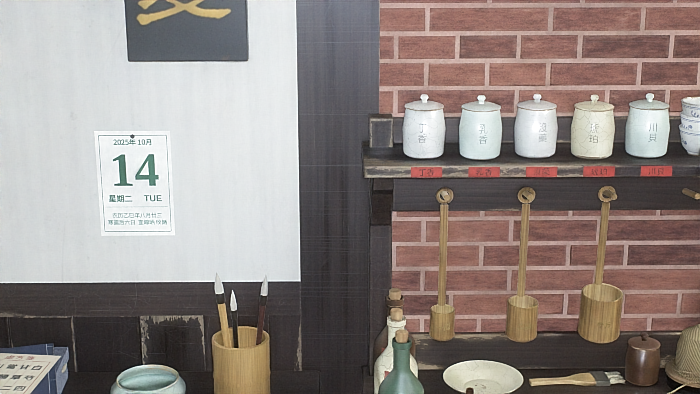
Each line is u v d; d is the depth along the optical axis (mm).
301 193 2029
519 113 1883
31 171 2013
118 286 2078
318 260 2066
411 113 1869
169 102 1981
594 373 2072
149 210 2032
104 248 2057
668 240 2069
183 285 2080
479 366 2079
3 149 2001
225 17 1903
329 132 1997
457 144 1978
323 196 2031
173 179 2021
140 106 1982
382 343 1912
